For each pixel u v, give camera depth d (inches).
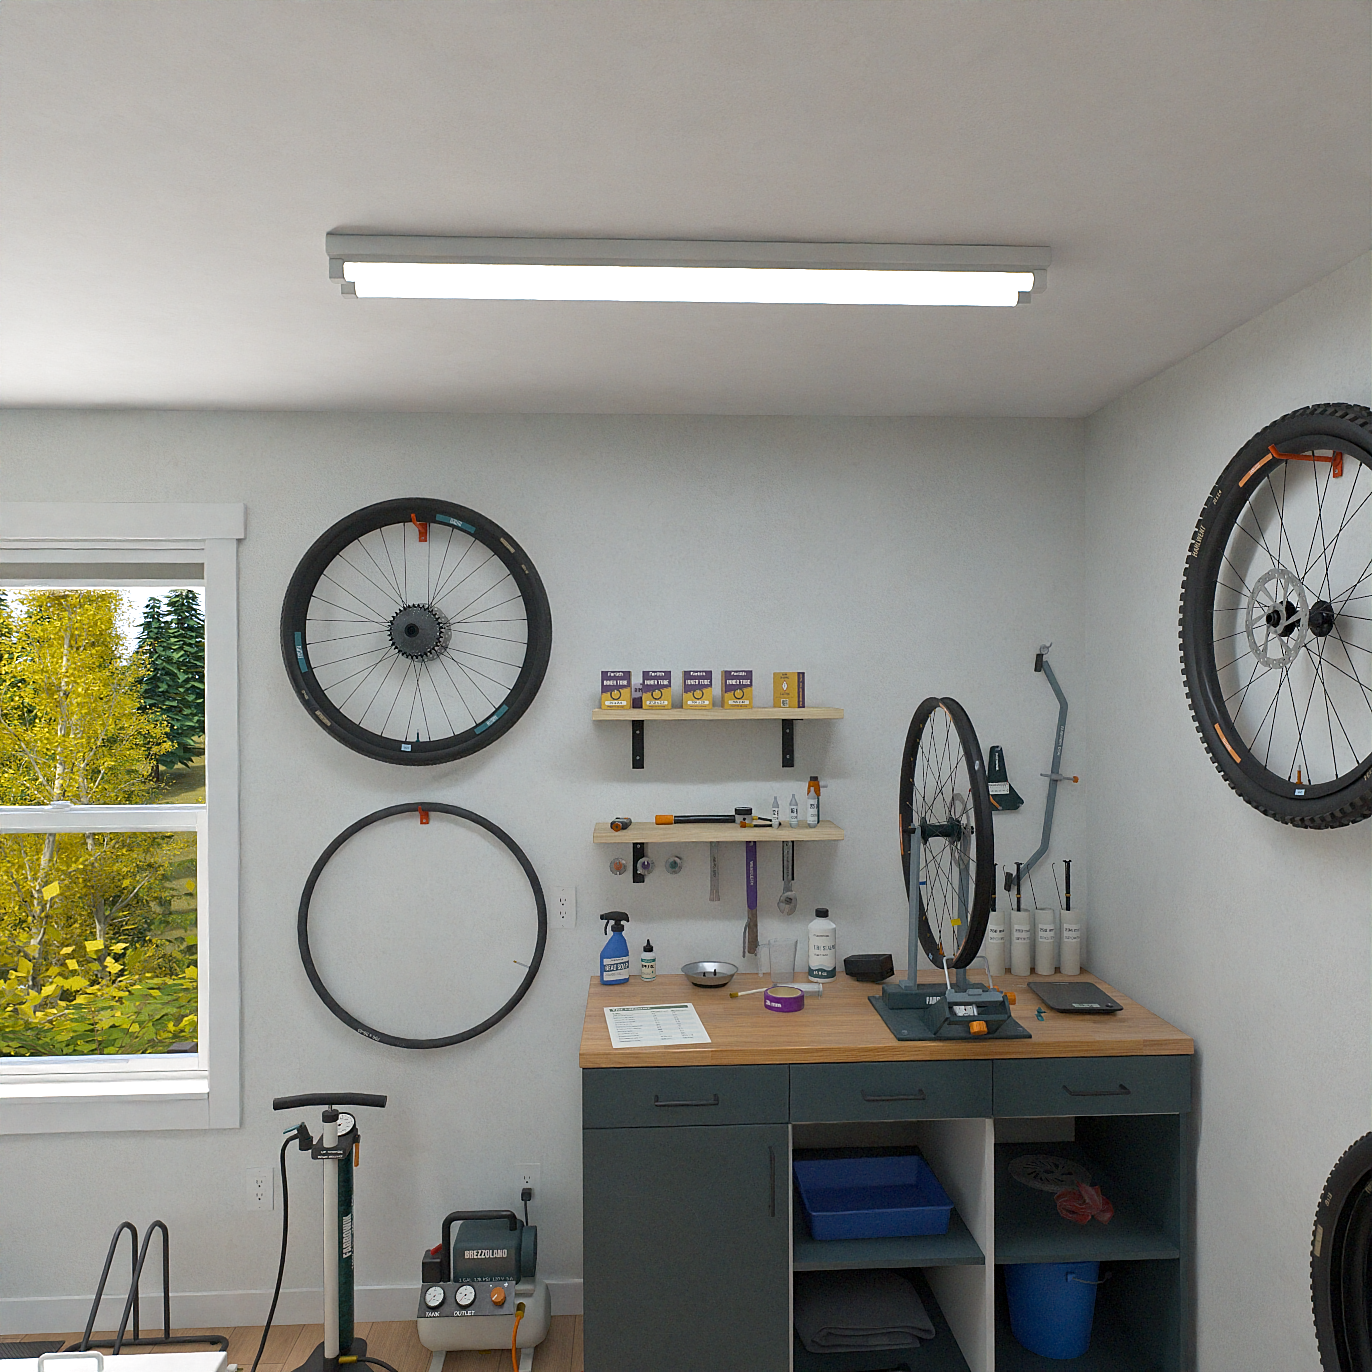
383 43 46.38
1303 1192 76.63
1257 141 55.19
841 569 111.92
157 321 81.84
